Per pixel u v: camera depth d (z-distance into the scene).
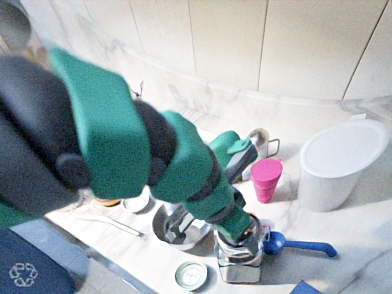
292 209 0.698
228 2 0.771
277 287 0.605
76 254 1.998
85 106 0.217
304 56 0.722
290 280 0.607
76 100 0.218
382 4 0.642
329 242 0.631
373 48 0.666
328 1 0.670
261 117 0.836
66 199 0.250
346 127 0.610
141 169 0.251
